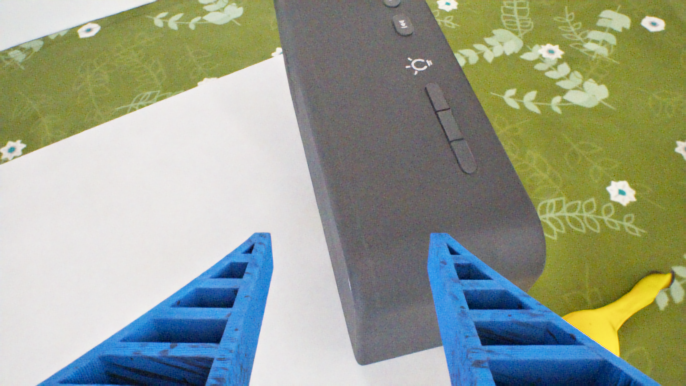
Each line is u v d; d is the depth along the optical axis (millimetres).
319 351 222
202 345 83
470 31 333
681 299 227
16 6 326
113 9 357
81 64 332
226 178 275
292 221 259
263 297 110
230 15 353
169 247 253
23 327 233
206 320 90
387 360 218
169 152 287
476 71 312
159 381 84
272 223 259
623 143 277
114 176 279
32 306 239
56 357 225
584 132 283
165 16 356
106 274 247
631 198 258
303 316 231
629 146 276
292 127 293
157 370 83
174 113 303
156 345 83
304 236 254
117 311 236
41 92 319
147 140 293
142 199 270
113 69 328
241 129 294
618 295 230
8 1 321
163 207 267
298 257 247
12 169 286
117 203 269
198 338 92
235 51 332
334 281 240
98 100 313
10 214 269
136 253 252
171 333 92
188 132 295
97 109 309
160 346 83
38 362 224
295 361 220
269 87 312
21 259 253
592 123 286
